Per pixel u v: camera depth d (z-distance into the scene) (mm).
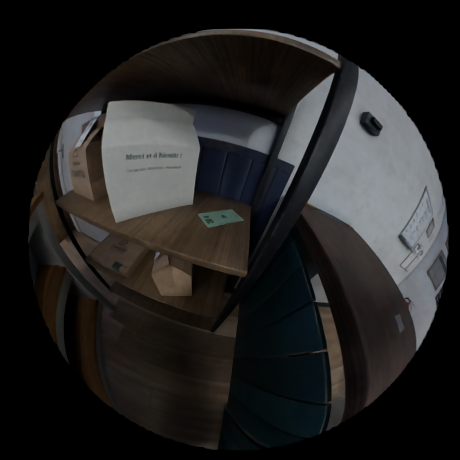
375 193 385
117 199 207
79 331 231
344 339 105
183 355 569
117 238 542
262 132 345
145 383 337
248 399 239
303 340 204
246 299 712
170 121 222
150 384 347
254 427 115
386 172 307
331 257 197
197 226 313
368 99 137
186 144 256
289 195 150
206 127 345
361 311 114
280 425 80
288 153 379
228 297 990
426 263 457
